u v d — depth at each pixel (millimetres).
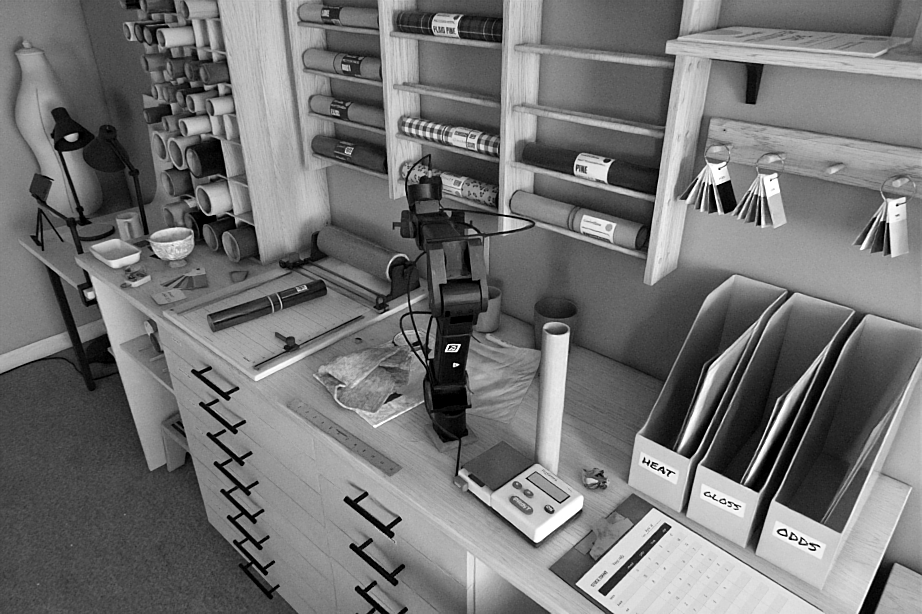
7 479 2446
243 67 1722
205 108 1797
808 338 1170
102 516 2283
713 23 1085
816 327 1154
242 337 1578
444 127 1505
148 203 3120
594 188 1384
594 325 1518
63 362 3137
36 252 2461
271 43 1758
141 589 2022
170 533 2215
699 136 1191
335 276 1866
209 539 2192
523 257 1594
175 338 1737
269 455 1576
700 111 1159
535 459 1165
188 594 2005
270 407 1466
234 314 1600
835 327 1131
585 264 1473
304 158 1953
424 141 1554
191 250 1958
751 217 1100
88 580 2052
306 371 1477
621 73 1250
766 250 1182
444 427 1237
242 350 1527
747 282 1210
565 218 1346
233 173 1934
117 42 2718
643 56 1149
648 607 941
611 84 1273
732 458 1206
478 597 1196
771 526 988
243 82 1735
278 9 1742
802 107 1059
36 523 2257
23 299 3041
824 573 955
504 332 1622
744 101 1117
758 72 1066
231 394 1603
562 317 1548
